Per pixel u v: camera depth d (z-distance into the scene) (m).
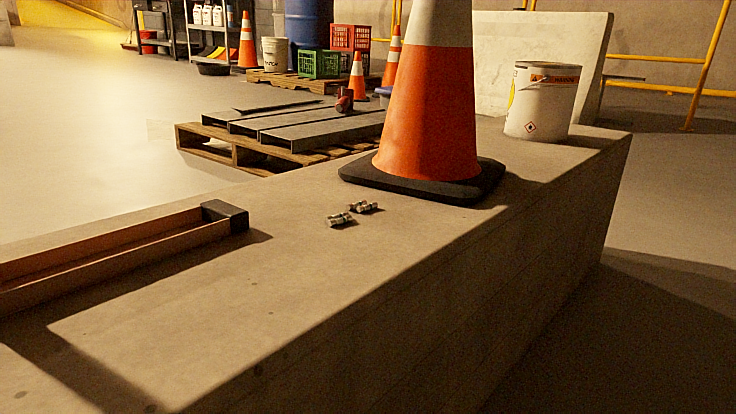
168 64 6.797
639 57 4.020
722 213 2.094
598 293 1.392
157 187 2.037
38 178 2.065
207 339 0.418
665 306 1.347
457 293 0.682
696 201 2.230
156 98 4.110
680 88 6.228
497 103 4.051
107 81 4.872
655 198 2.242
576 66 1.181
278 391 0.416
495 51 4.086
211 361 0.392
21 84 4.354
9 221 1.648
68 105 3.592
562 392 1.002
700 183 2.510
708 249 1.728
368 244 0.613
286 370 0.417
